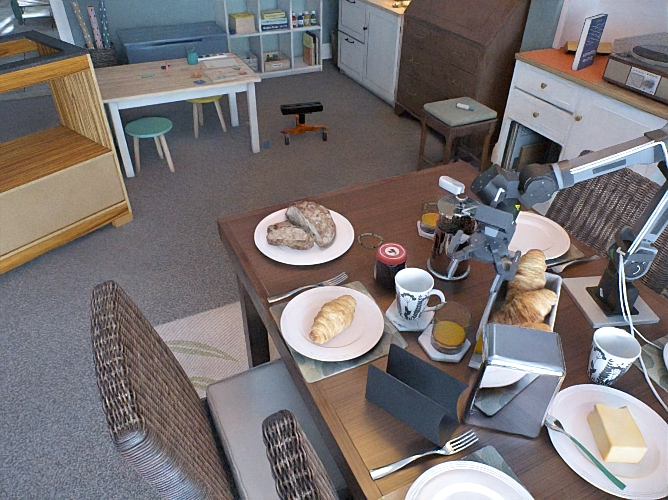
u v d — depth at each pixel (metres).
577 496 0.848
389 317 1.164
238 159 3.423
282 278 1.282
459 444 0.916
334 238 1.408
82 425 1.792
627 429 0.889
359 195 1.611
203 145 3.584
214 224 2.802
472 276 1.301
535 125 2.781
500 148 3.076
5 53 2.447
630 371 1.062
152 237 2.696
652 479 0.857
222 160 3.408
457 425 0.945
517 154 3.068
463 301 1.225
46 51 2.506
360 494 0.867
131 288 2.371
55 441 1.741
